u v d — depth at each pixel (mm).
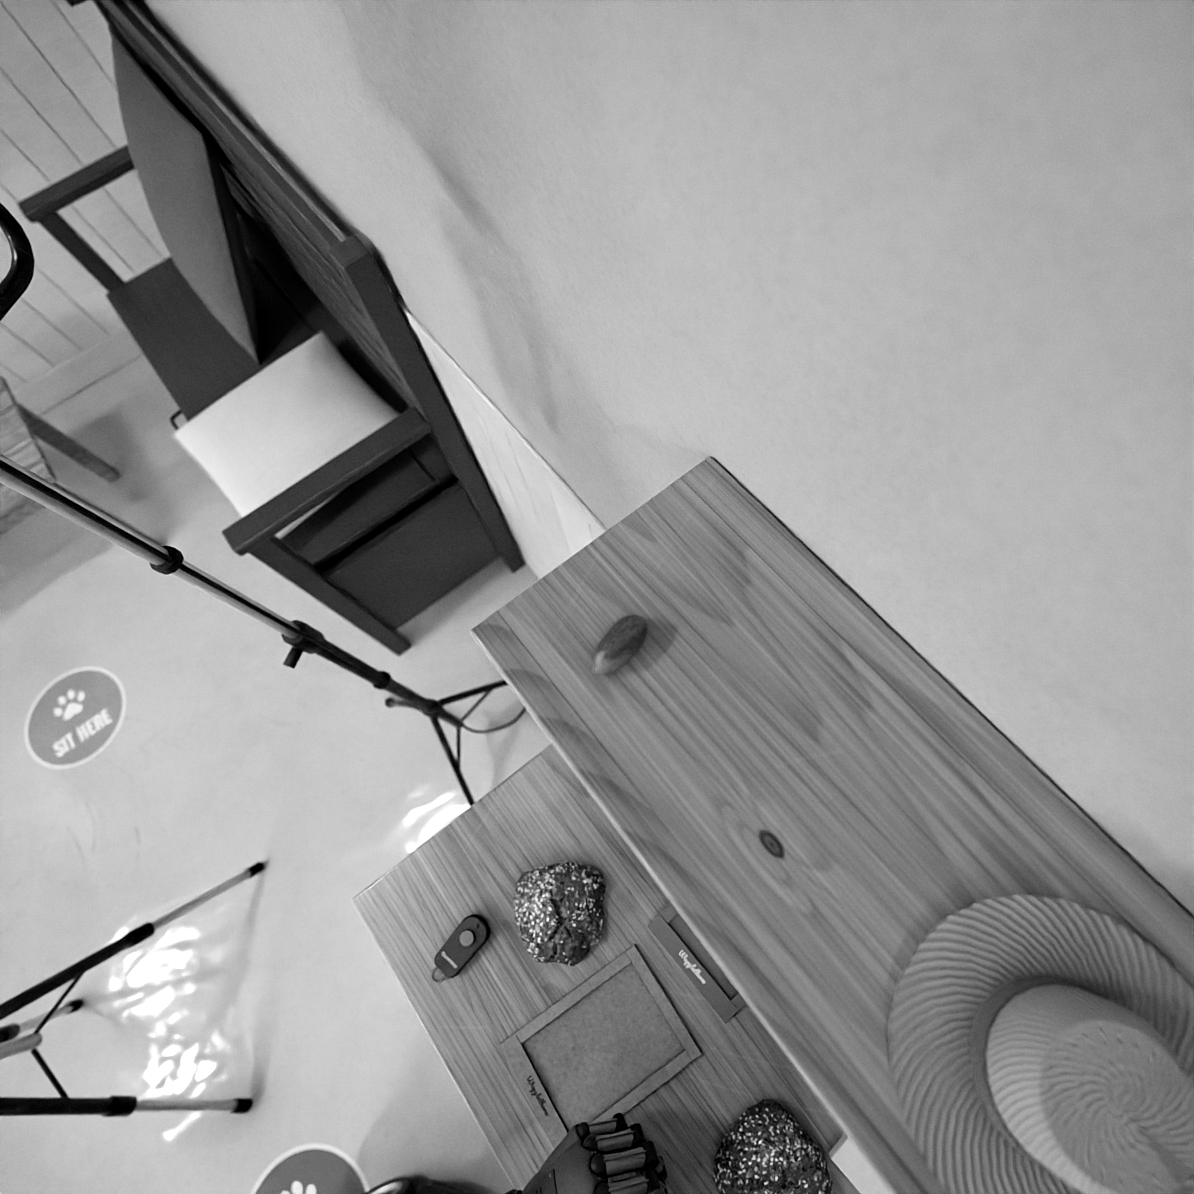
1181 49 126
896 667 350
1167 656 220
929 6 156
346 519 1294
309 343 1362
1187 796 254
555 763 803
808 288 248
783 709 347
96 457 1891
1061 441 201
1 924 1529
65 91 1573
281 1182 1305
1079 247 162
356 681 1671
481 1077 692
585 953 717
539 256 432
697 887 320
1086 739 283
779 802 331
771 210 238
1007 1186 268
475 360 772
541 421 701
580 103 291
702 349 339
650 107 256
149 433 2016
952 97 164
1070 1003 261
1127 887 305
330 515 1300
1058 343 182
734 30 203
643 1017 698
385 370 1243
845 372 261
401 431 1094
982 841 317
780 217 237
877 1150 278
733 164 239
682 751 344
